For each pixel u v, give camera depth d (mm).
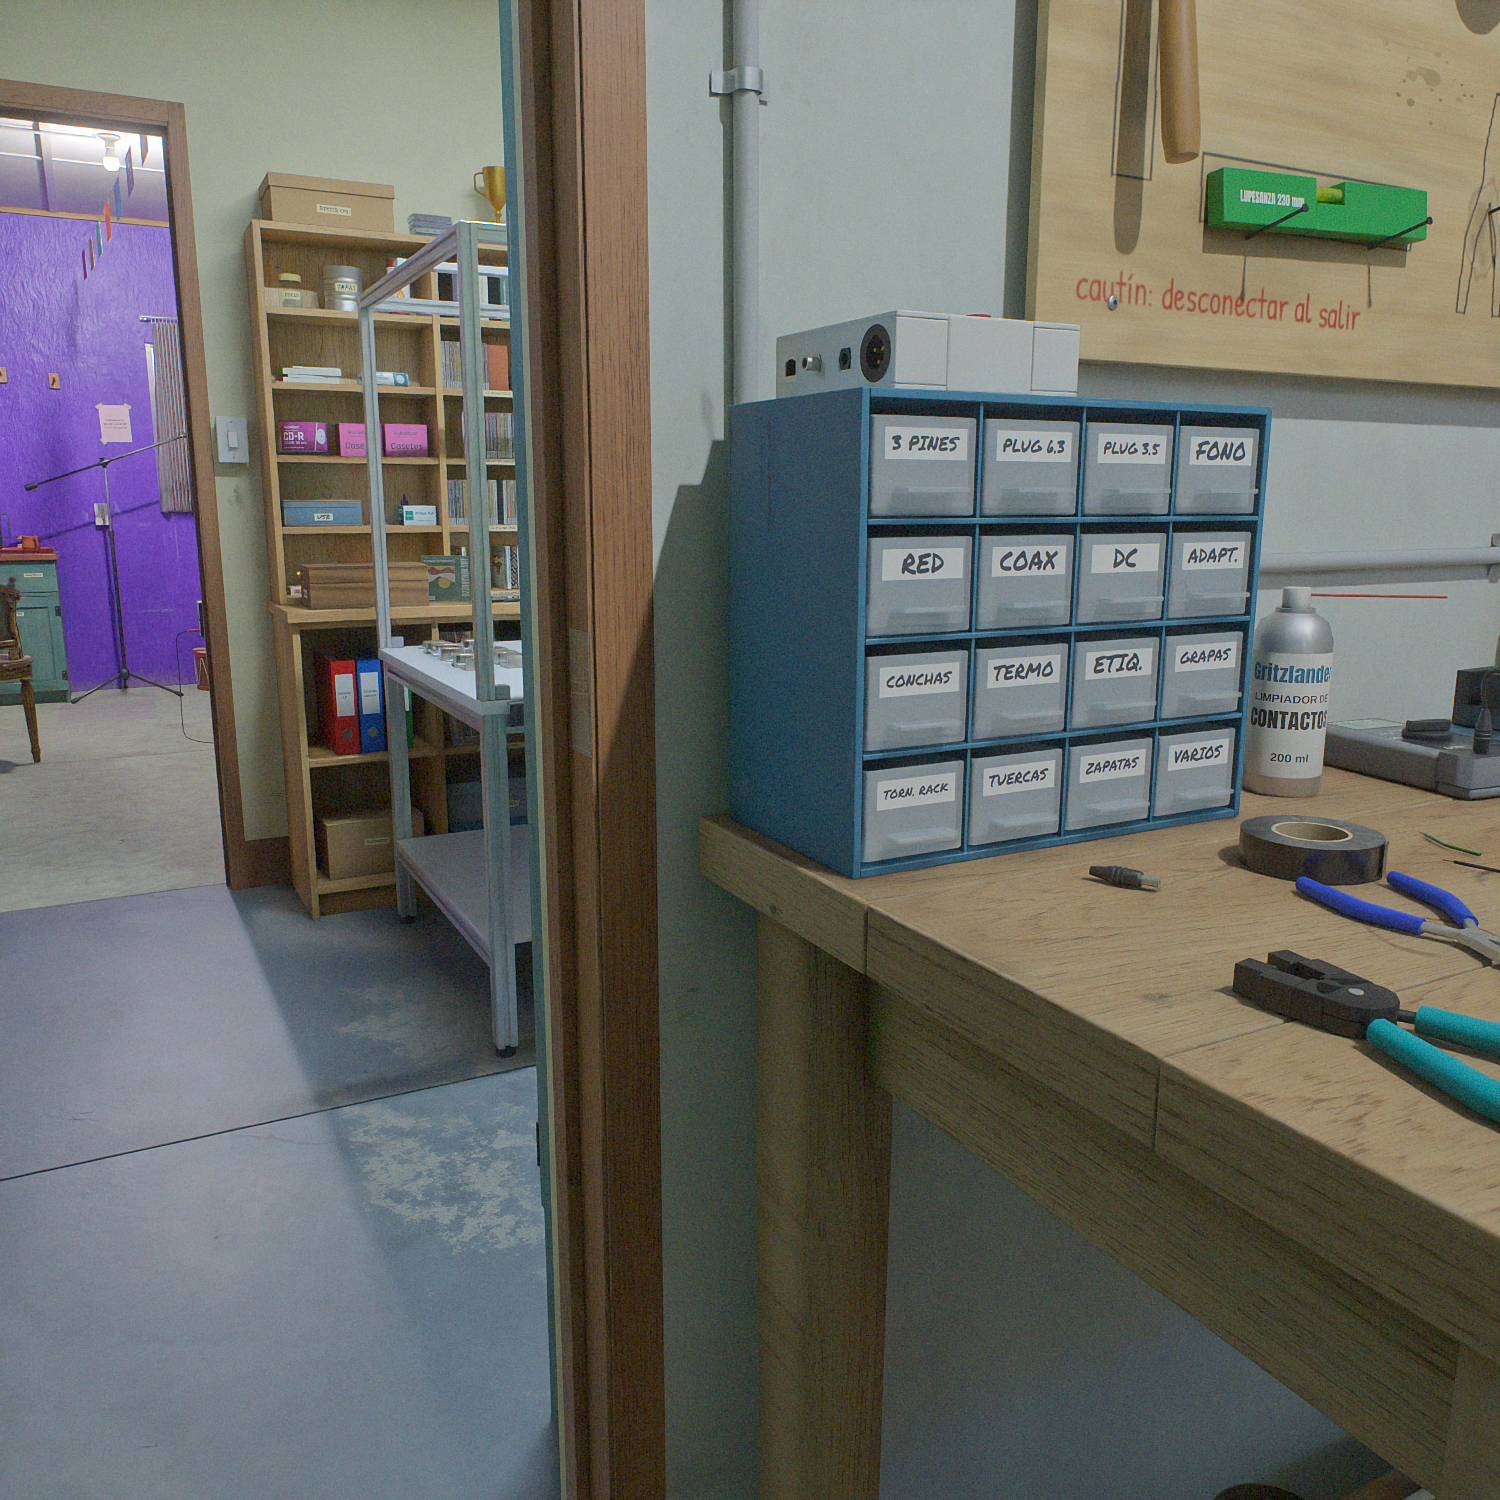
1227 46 894
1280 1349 516
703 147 756
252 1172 2061
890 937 617
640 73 727
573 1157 885
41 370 6766
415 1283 1771
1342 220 953
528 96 751
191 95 3148
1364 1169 387
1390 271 1014
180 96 3137
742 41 741
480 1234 1889
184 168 3166
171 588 7255
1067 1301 1098
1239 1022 491
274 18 3203
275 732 3516
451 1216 1936
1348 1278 484
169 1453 1456
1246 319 949
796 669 705
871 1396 844
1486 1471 391
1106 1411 1150
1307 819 723
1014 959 558
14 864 3779
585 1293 908
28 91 2987
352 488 3489
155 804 4516
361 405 3461
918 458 644
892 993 756
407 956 3029
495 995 2454
